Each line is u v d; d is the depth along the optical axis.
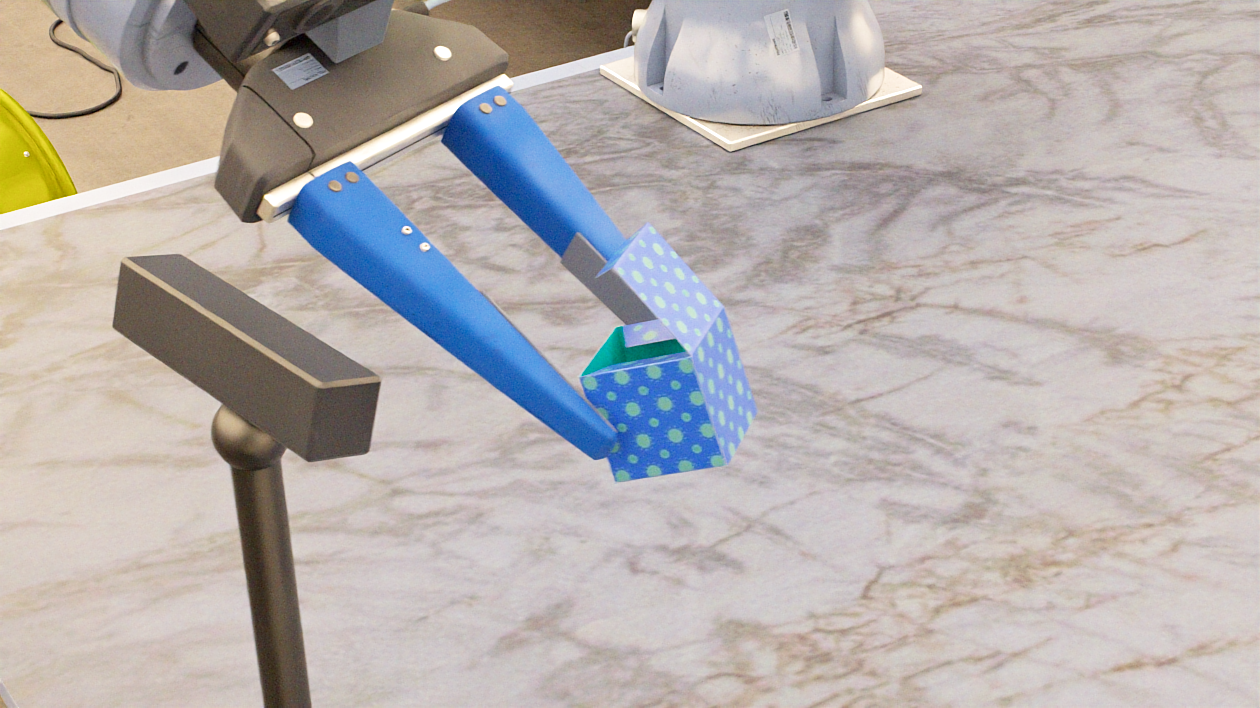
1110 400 1.320
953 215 1.538
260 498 0.766
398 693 1.096
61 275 1.493
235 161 0.672
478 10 3.827
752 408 0.697
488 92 0.732
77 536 1.222
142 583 1.182
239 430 0.749
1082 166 1.602
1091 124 1.665
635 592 1.164
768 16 1.632
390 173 1.621
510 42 3.696
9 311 1.451
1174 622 1.130
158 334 0.759
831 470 1.261
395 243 0.675
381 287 0.677
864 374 1.353
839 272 1.469
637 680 1.100
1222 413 1.304
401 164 1.634
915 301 1.432
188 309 0.744
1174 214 1.531
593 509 1.233
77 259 1.513
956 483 1.246
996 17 1.858
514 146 0.722
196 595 1.171
